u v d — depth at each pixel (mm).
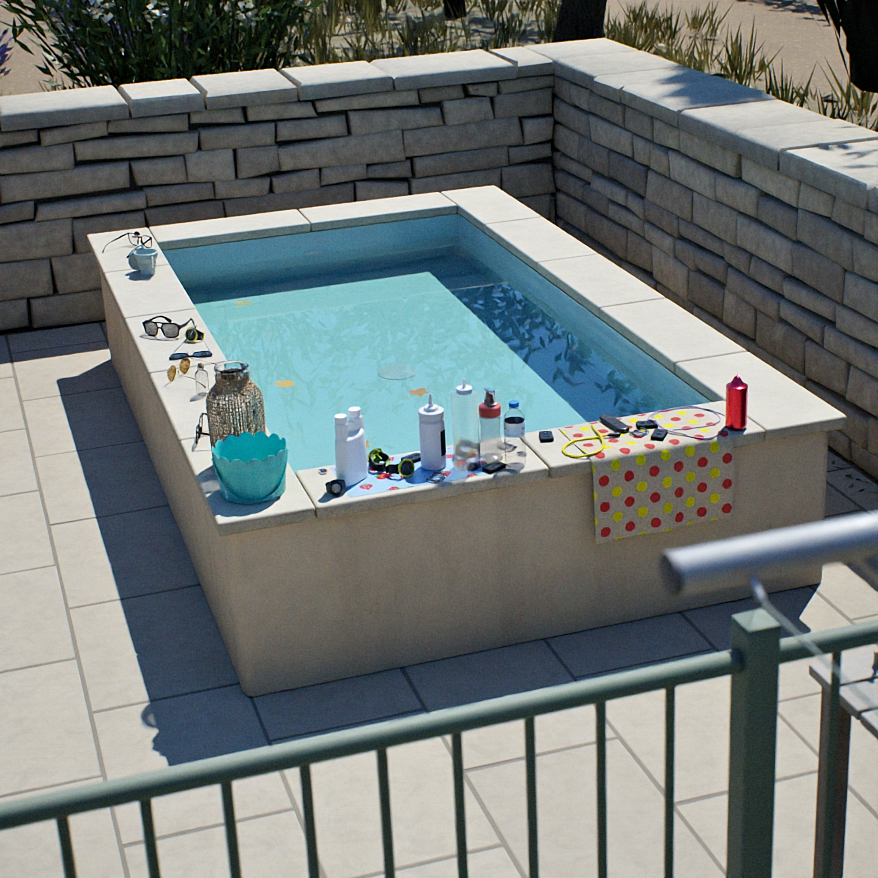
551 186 7785
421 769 3973
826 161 5455
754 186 5928
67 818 1986
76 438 6063
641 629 4558
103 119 7032
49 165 7044
